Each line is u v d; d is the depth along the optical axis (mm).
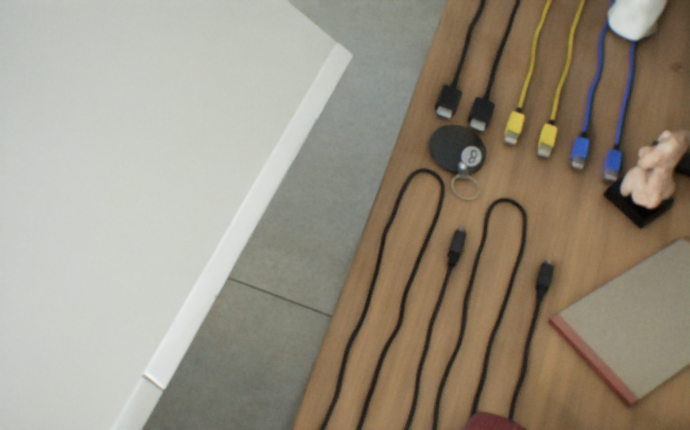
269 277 1949
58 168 996
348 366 1200
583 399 1233
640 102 1503
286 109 1148
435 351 1231
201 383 1815
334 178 2094
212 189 1067
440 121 1416
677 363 1275
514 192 1375
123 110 1052
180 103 1087
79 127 1022
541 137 1416
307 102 1163
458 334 1248
